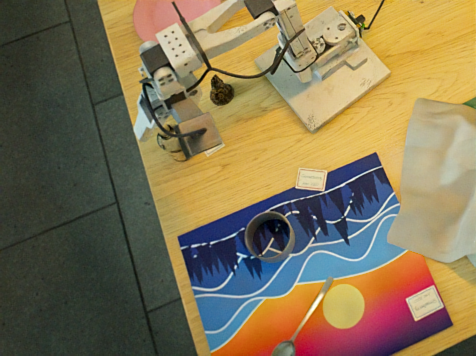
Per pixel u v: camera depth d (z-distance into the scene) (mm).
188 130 754
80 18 1953
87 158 1765
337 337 851
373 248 900
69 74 1874
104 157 1766
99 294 1614
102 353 1556
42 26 1943
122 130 1798
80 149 1776
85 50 1906
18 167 1757
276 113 992
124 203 1710
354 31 955
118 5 1078
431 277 882
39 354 1557
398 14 1063
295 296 874
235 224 916
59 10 1966
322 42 942
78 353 1557
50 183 1737
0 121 1814
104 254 1655
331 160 959
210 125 768
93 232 1679
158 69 734
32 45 1916
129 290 1617
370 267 889
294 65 902
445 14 1062
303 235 908
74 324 1585
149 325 1585
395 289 876
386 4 1072
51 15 1958
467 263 894
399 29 1051
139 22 1046
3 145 1784
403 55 1031
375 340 849
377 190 934
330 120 982
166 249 1658
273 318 862
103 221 1691
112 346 1562
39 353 1558
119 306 1601
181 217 926
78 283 1626
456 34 1046
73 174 1746
